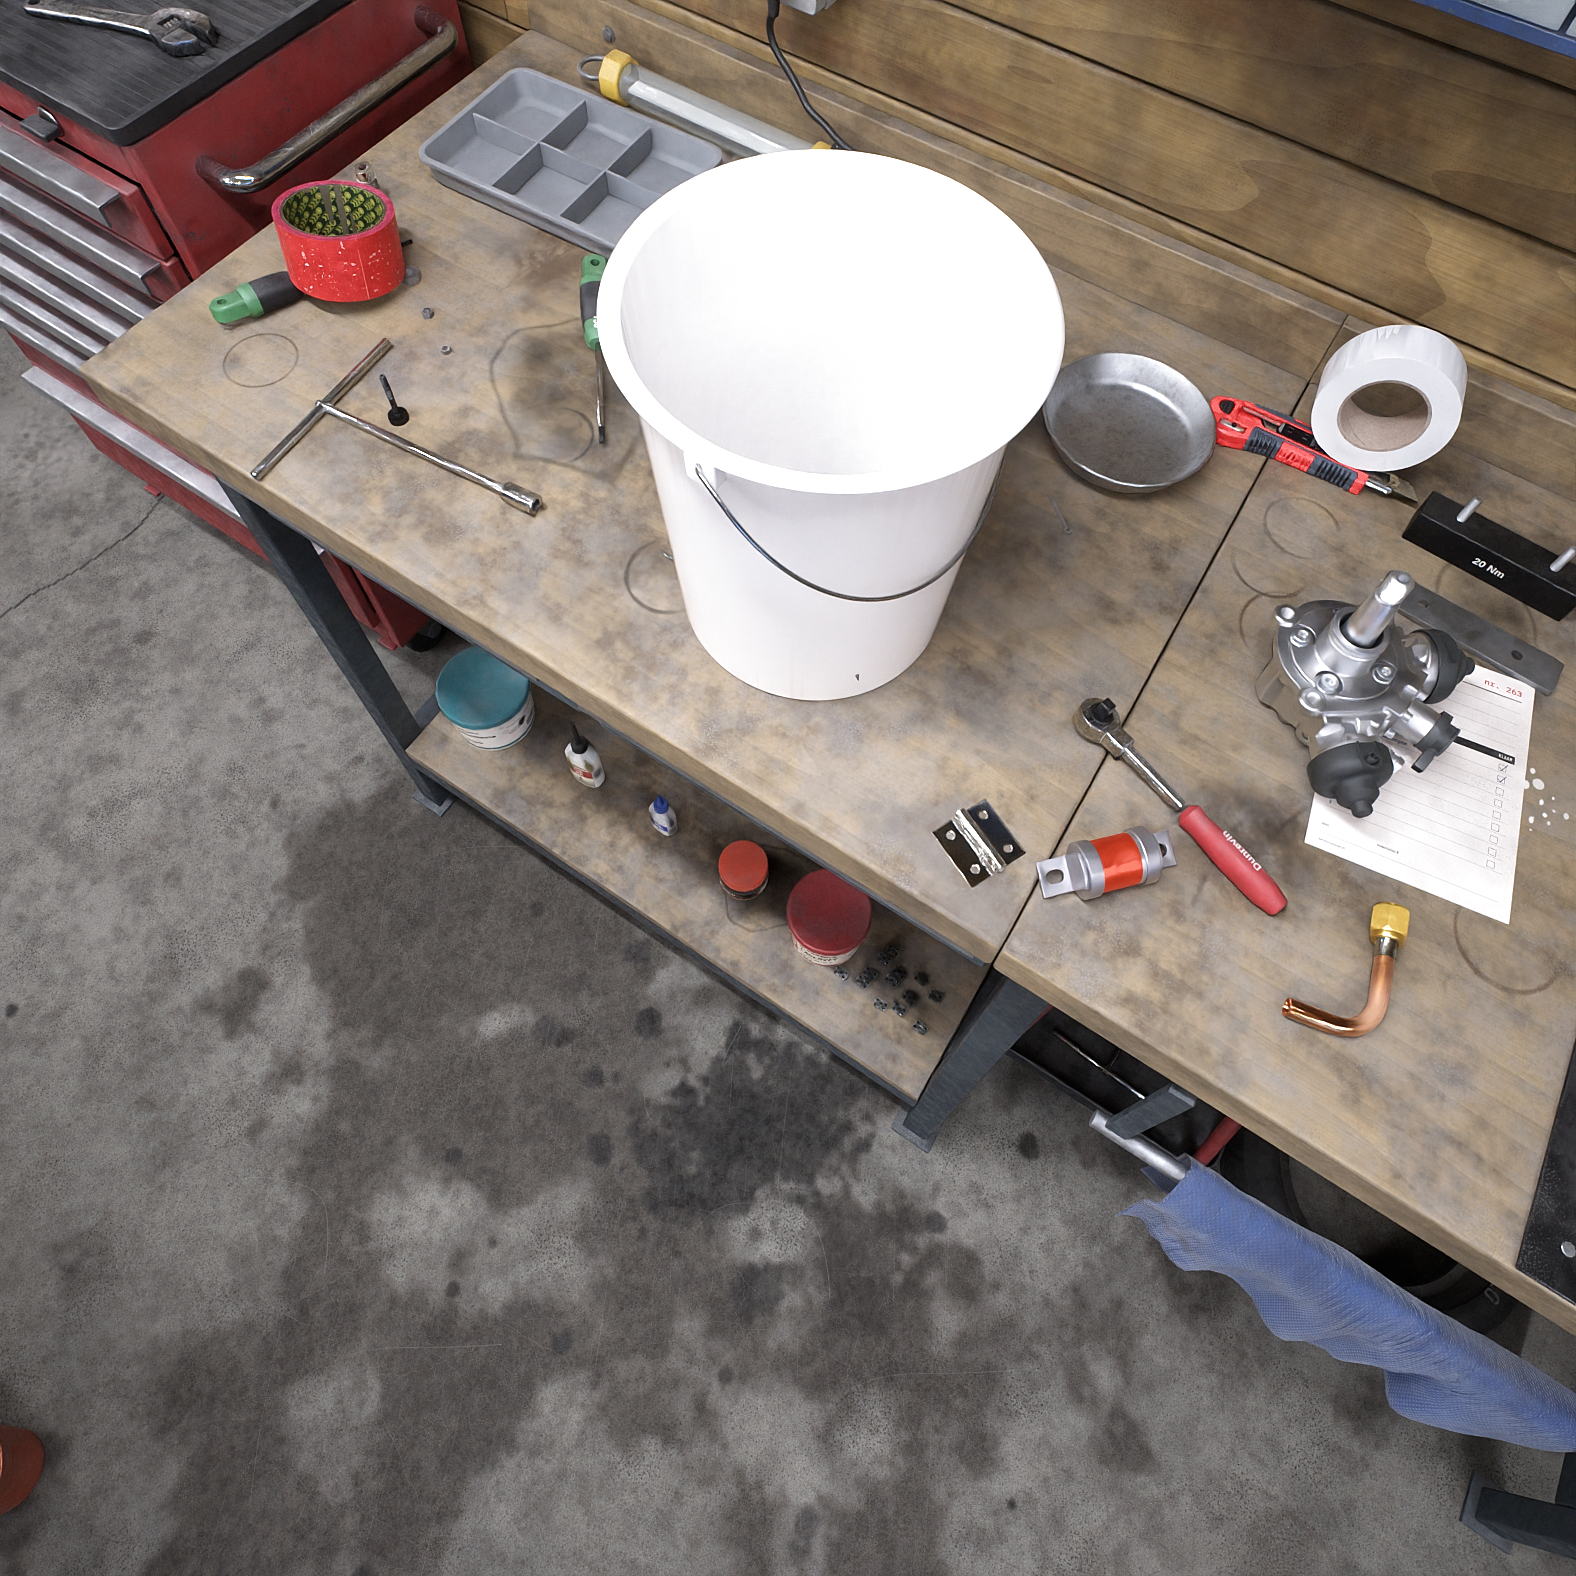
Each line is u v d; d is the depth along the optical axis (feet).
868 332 2.482
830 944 4.345
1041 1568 4.167
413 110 3.962
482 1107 4.894
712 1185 4.773
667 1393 4.398
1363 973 2.312
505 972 5.187
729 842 4.836
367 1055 4.984
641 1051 5.034
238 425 2.926
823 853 2.490
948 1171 4.832
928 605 2.360
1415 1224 2.144
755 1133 4.881
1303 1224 4.521
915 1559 4.167
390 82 3.581
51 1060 4.927
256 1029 5.022
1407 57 2.495
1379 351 2.646
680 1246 4.654
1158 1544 4.214
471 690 4.820
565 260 3.274
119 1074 4.908
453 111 3.598
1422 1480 4.342
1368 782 2.330
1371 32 2.499
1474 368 2.924
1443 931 2.363
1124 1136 2.788
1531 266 2.665
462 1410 4.347
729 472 1.788
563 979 5.181
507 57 3.749
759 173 2.158
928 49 3.136
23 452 6.581
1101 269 3.264
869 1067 4.409
